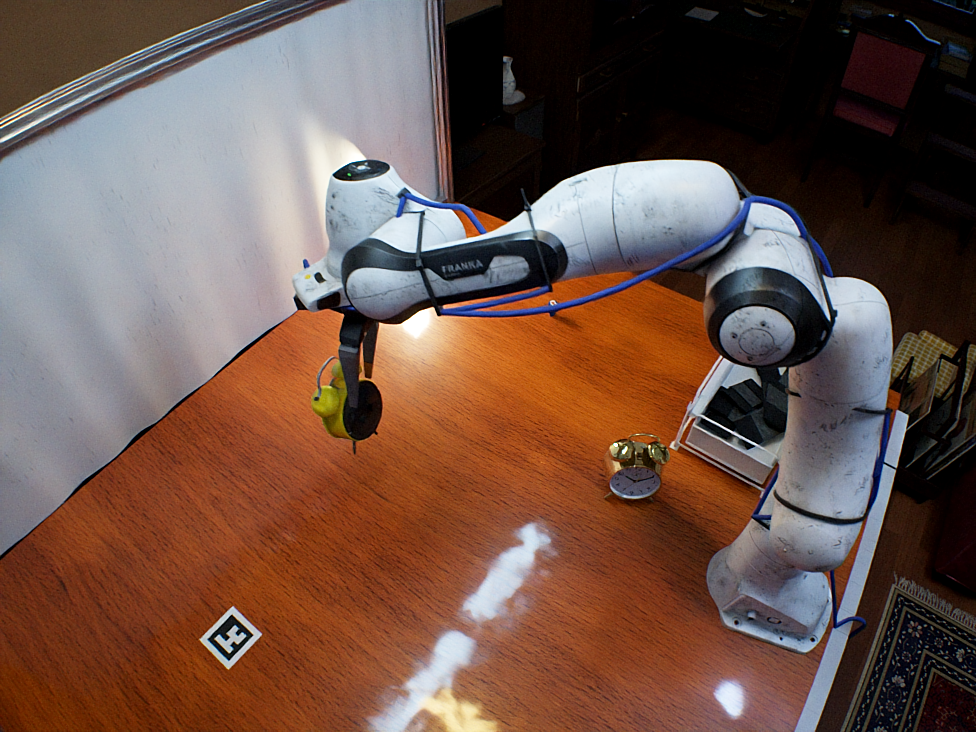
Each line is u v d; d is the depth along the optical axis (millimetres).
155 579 993
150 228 1024
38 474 1016
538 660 919
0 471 943
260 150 1150
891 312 2630
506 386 1290
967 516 1671
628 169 576
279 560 1026
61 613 940
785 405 1170
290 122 1181
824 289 541
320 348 1362
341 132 1314
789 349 528
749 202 541
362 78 1291
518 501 1109
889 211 3201
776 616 904
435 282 624
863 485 653
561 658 921
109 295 1009
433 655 924
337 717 857
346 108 1291
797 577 862
